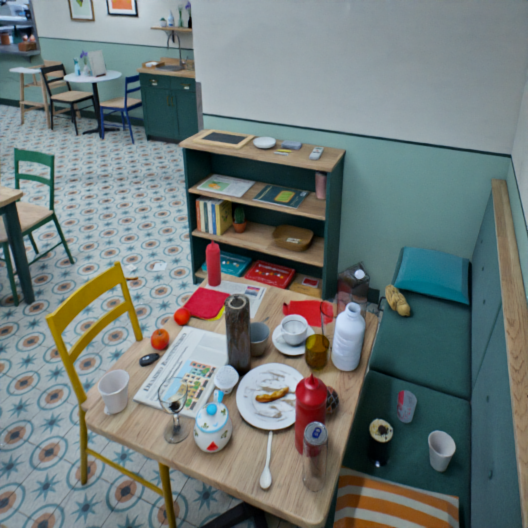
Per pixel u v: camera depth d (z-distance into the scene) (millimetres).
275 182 2673
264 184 2680
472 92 2113
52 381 2143
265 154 2356
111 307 2629
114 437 1151
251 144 2495
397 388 1603
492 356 1362
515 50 1990
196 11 2517
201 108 2711
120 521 1596
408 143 2306
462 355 1750
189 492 1690
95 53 5214
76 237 3328
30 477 1731
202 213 2667
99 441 1870
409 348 1779
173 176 4378
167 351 1395
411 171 2348
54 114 5741
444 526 1127
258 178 2709
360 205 2523
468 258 2385
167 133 5150
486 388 1346
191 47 5176
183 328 1488
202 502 1659
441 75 2140
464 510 1236
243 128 2648
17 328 2461
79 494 1677
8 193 2411
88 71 5245
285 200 2477
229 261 2844
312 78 2388
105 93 5884
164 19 5063
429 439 1338
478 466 1233
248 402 1232
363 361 1384
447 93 2156
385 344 1797
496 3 1960
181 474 1751
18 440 1868
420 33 2115
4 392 2082
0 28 8886
